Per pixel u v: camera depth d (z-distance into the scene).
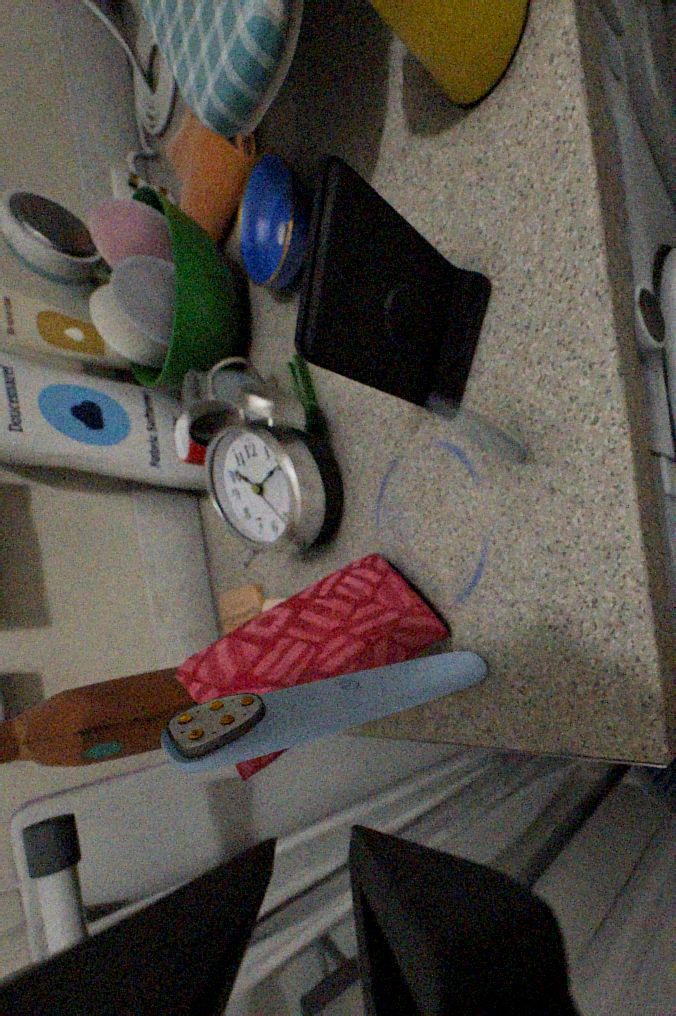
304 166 0.350
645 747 0.235
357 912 0.098
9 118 0.438
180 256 0.351
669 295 0.422
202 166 0.378
